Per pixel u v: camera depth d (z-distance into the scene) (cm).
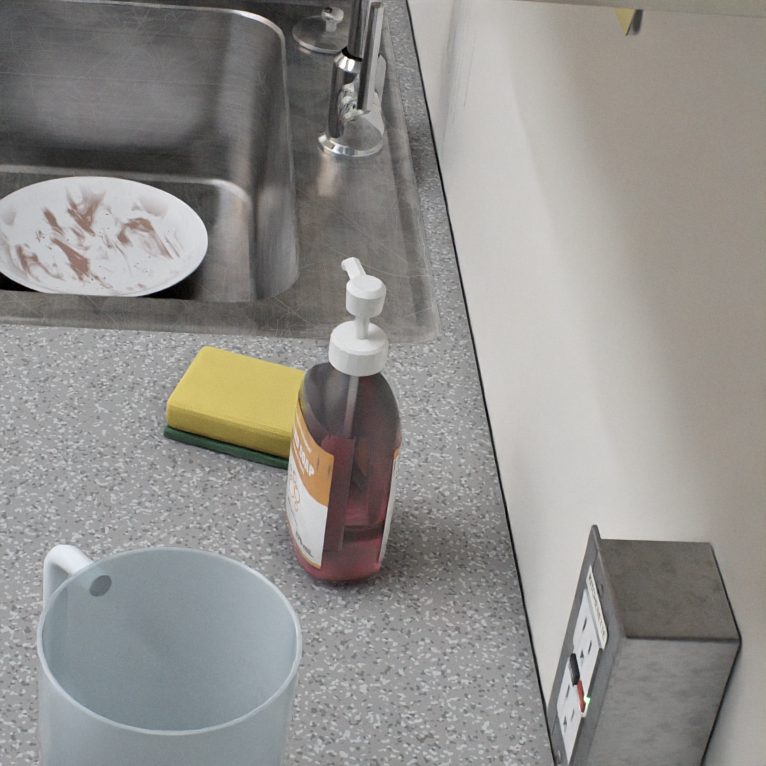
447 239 139.7
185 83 169.9
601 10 97.1
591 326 96.1
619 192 91.6
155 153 173.5
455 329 130.3
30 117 170.5
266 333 127.0
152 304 128.1
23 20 165.3
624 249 90.1
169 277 159.4
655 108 85.7
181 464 115.1
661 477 81.9
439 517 113.8
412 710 100.6
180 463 115.1
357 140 141.0
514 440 114.5
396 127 152.0
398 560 110.2
